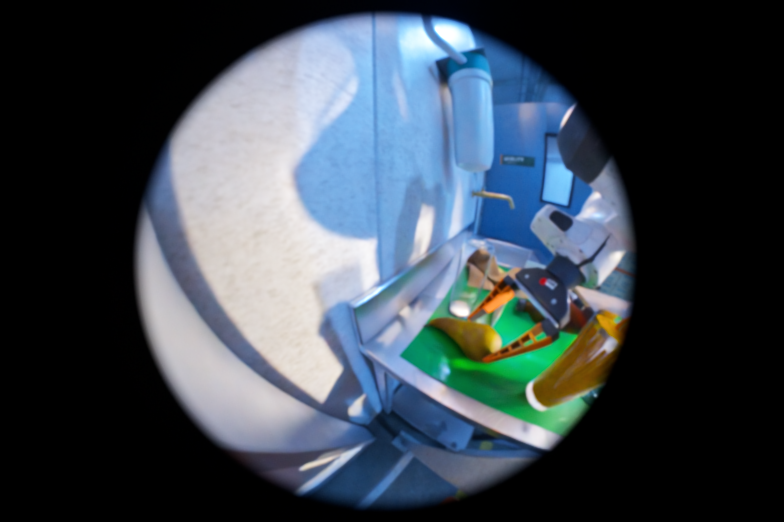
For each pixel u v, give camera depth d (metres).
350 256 0.170
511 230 1.000
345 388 0.245
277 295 0.112
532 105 0.428
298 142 0.086
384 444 0.433
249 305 0.092
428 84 0.168
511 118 0.605
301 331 0.140
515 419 0.080
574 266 0.089
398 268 0.263
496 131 0.749
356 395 0.297
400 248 0.249
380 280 0.235
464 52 0.105
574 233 0.085
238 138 0.051
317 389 0.179
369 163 0.148
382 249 0.212
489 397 0.119
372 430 0.509
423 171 0.239
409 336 0.239
